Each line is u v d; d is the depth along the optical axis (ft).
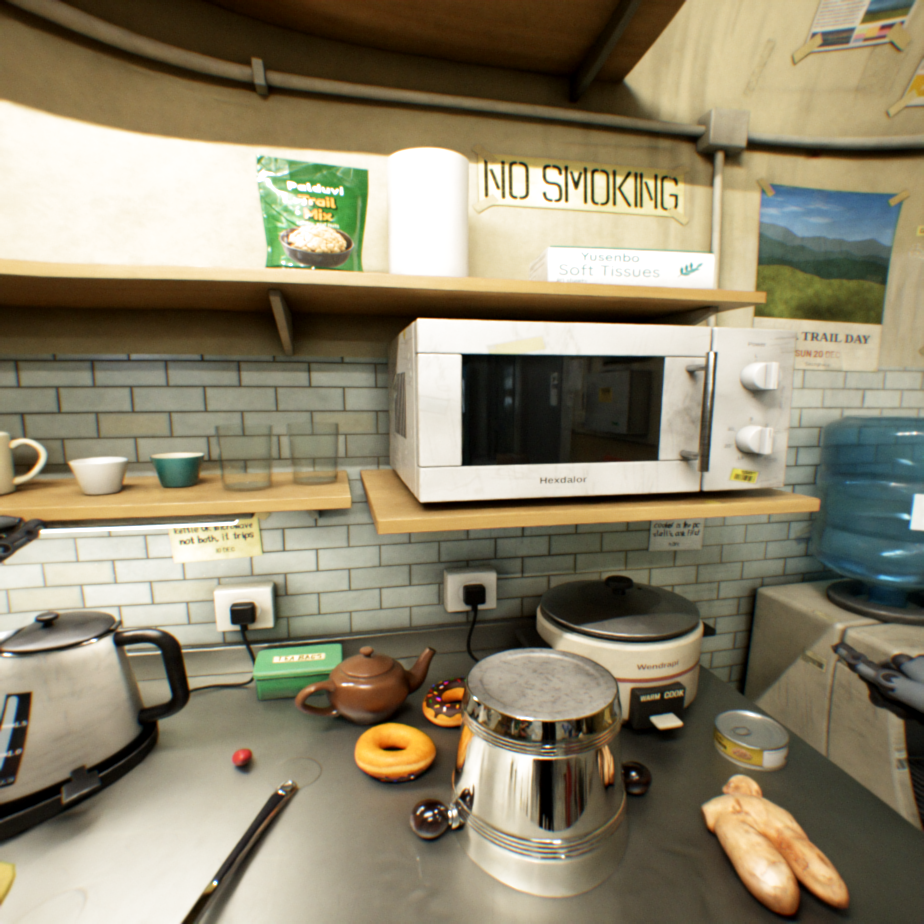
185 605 2.994
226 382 2.859
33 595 2.818
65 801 2.017
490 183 2.977
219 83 2.636
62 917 1.831
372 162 2.837
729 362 2.136
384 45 2.722
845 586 3.483
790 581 3.850
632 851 1.881
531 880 1.741
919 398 3.847
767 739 2.315
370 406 3.035
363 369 2.995
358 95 2.709
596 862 1.771
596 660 2.494
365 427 3.047
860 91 3.359
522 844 1.741
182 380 2.813
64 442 2.739
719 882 1.820
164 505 2.152
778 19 3.182
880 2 3.283
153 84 2.586
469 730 1.861
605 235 3.166
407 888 1.757
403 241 2.501
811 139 3.249
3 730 2.076
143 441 2.819
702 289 2.423
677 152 3.178
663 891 1.777
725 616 3.775
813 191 3.402
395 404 2.596
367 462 3.080
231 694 2.843
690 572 3.655
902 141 3.378
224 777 2.214
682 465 2.165
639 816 2.017
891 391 3.782
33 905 1.878
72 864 1.948
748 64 3.186
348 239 2.359
